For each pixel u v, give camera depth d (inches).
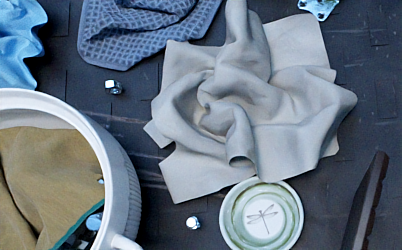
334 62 19.89
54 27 20.59
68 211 15.78
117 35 20.30
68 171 16.21
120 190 14.97
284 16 20.48
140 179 19.01
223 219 17.61
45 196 15.39
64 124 17.66
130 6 20.25
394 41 20.08
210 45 20.26
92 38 19.71
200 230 18.49
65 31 20.53
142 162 19.12
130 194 15.71
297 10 20.53
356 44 20.10
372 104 19.47
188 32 19.76
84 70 20.14
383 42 20.03
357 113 19.40
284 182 17.82
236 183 18.87
